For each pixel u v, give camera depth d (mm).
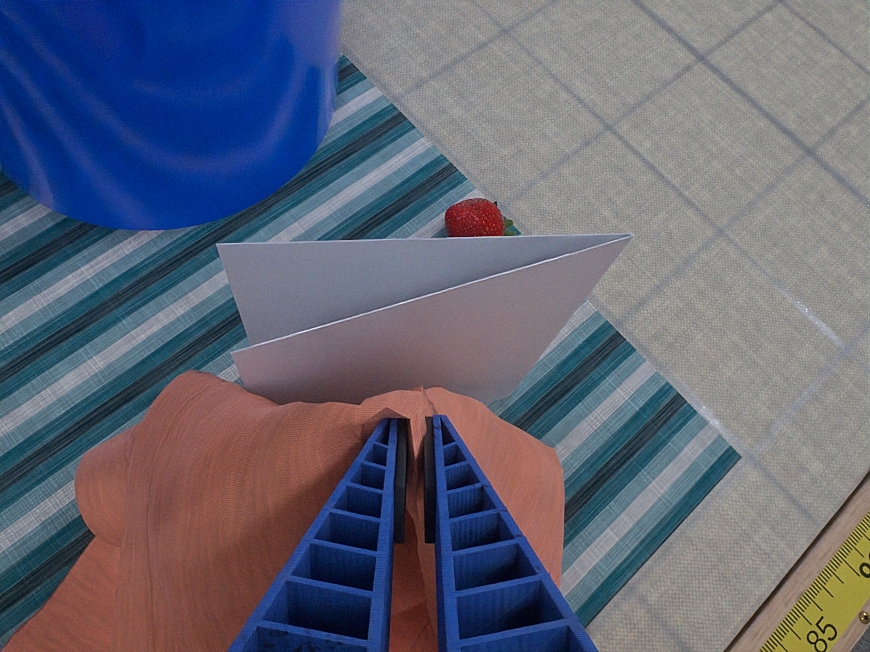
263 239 402
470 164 440
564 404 387
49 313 371
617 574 357
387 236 413
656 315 416
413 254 221
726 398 402
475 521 114
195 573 213
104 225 391
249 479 181
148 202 367
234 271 220
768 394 406
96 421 353
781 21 523
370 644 83
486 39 480
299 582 95
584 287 253
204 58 285
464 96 459
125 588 259
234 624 217
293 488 172
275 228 406
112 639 267
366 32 469
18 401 352
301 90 357
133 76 278
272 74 323
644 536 365
